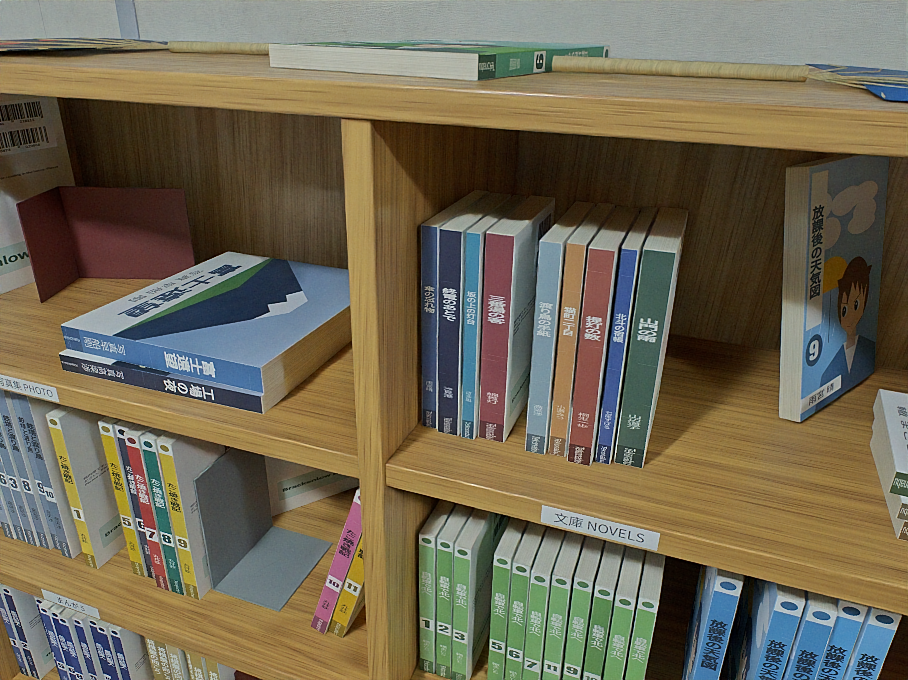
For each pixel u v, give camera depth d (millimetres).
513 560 508
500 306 440
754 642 488
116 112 778
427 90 340
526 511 431
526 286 466
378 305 407
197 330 549
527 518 433
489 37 634
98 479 675
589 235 419
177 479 602
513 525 542
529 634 523
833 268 500
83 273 757
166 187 795
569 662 528
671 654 614
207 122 741
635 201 618
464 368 463
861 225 518
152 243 742
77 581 680
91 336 547
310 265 696
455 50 394
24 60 450
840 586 377
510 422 488
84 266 753
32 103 710
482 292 443
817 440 491
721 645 471
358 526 556
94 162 817
